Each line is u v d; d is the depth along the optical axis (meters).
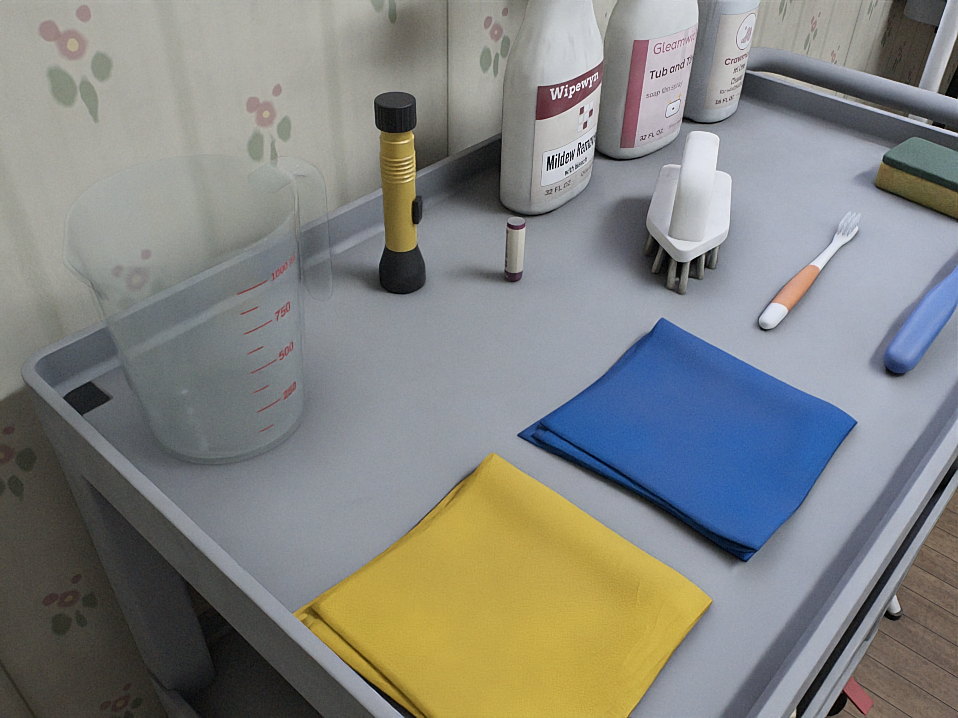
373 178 0.752
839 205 0.761
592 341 0.600
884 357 0.579
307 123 0.669
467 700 0.383
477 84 0.801
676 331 0.584
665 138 0.832
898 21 1.663
